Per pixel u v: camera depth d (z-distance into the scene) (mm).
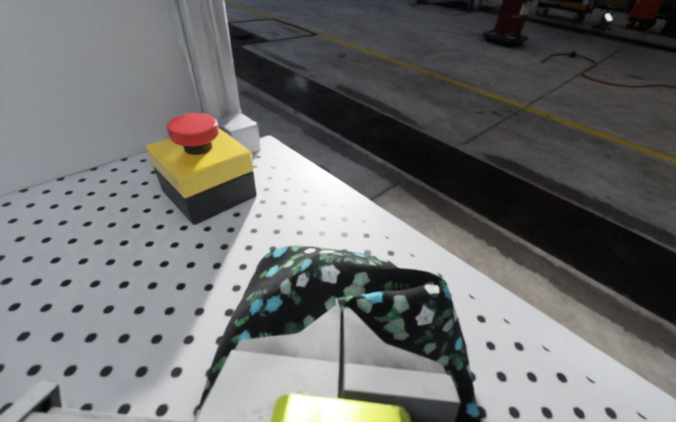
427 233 1428
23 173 307
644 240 1506
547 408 200
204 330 220
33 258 254
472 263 1314
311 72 2908
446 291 188
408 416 85
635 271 1351
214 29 330
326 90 2611
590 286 1271
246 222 303
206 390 185
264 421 87
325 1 5850
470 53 3848
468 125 2313
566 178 1869
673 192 1843
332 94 2557
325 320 150
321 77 2829
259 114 2189
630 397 211
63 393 186
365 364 116
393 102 2528
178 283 247
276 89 2546
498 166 1913
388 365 117
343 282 189
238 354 109
